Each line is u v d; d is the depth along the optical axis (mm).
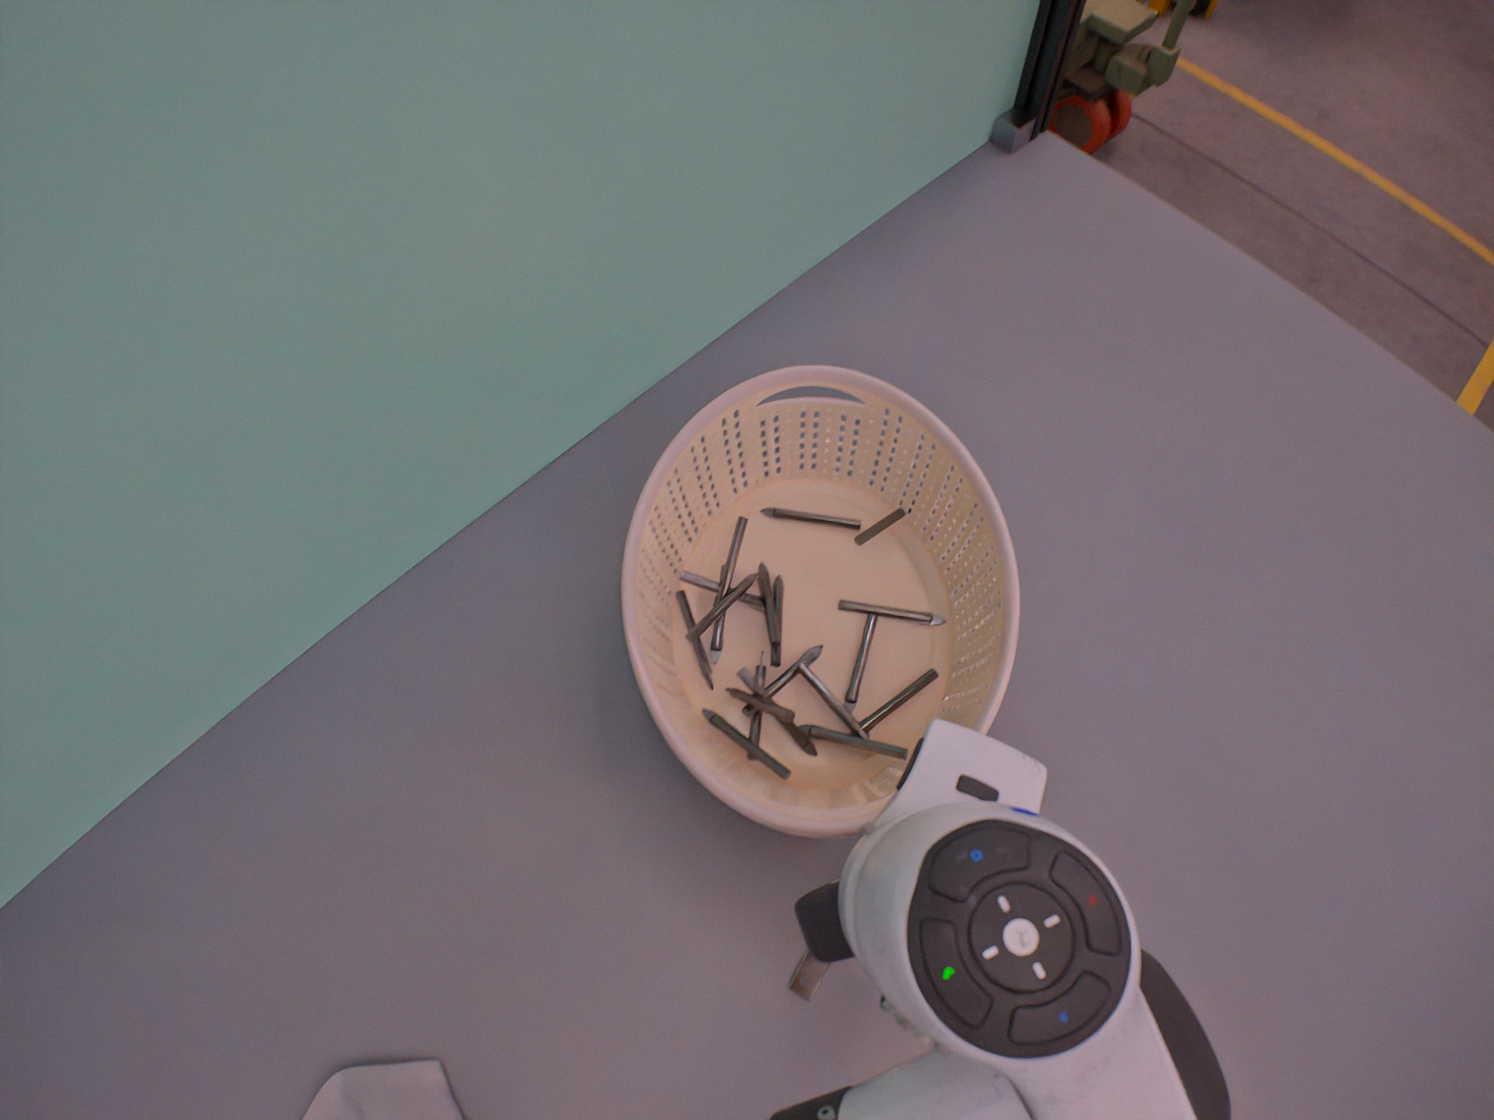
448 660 753
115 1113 587
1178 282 930
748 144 731
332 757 716
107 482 500
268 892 667
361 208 509
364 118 469
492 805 696
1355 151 2179
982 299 923
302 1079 604
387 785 705
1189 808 678
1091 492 811
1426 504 797
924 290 930
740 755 703
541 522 813
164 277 444
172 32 361
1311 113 2252
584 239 670
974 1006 235
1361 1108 569
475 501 798
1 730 551
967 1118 265
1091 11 1845
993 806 280
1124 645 742
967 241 962
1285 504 801
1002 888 249
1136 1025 245
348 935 652
